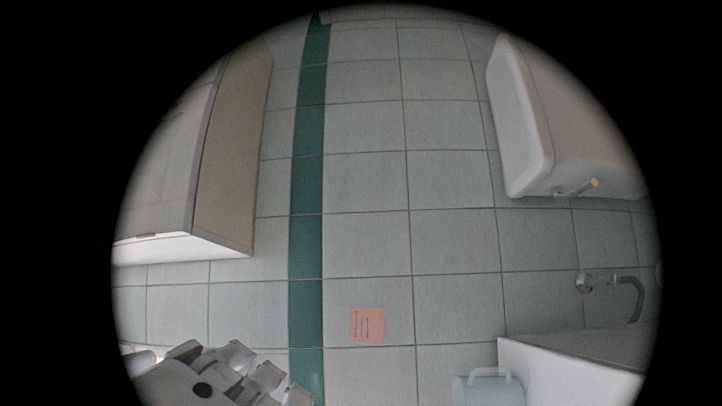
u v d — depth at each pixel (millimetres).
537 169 407
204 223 380
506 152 507
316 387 511
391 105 582
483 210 549
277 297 533
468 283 532
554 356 301
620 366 206
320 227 549
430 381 510
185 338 524
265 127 580
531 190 486
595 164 397
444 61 597
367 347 520
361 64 598
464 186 555
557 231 542
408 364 514
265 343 522
